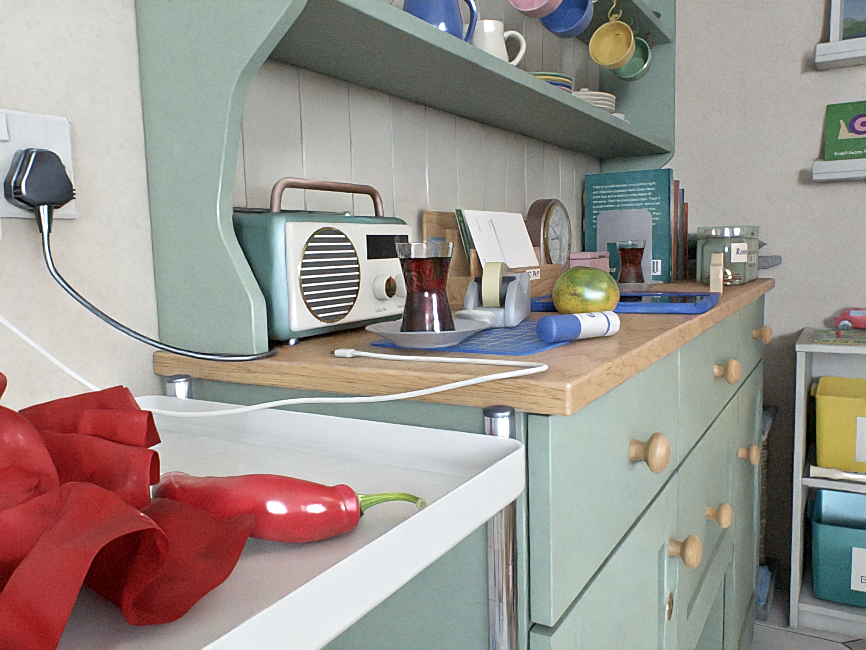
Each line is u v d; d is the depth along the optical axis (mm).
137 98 674
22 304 586
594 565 598
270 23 585
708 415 1059
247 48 601
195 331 672
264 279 687
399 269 841
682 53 2097
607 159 1816
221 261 644
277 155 813
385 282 790
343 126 915
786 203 2001
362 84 933
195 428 613
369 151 965
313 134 865
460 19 916
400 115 1028
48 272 604
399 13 700
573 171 1659
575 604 562
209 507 362
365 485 462
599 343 660
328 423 537
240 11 600
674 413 853
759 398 1650
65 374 620
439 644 566
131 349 676
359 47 762
